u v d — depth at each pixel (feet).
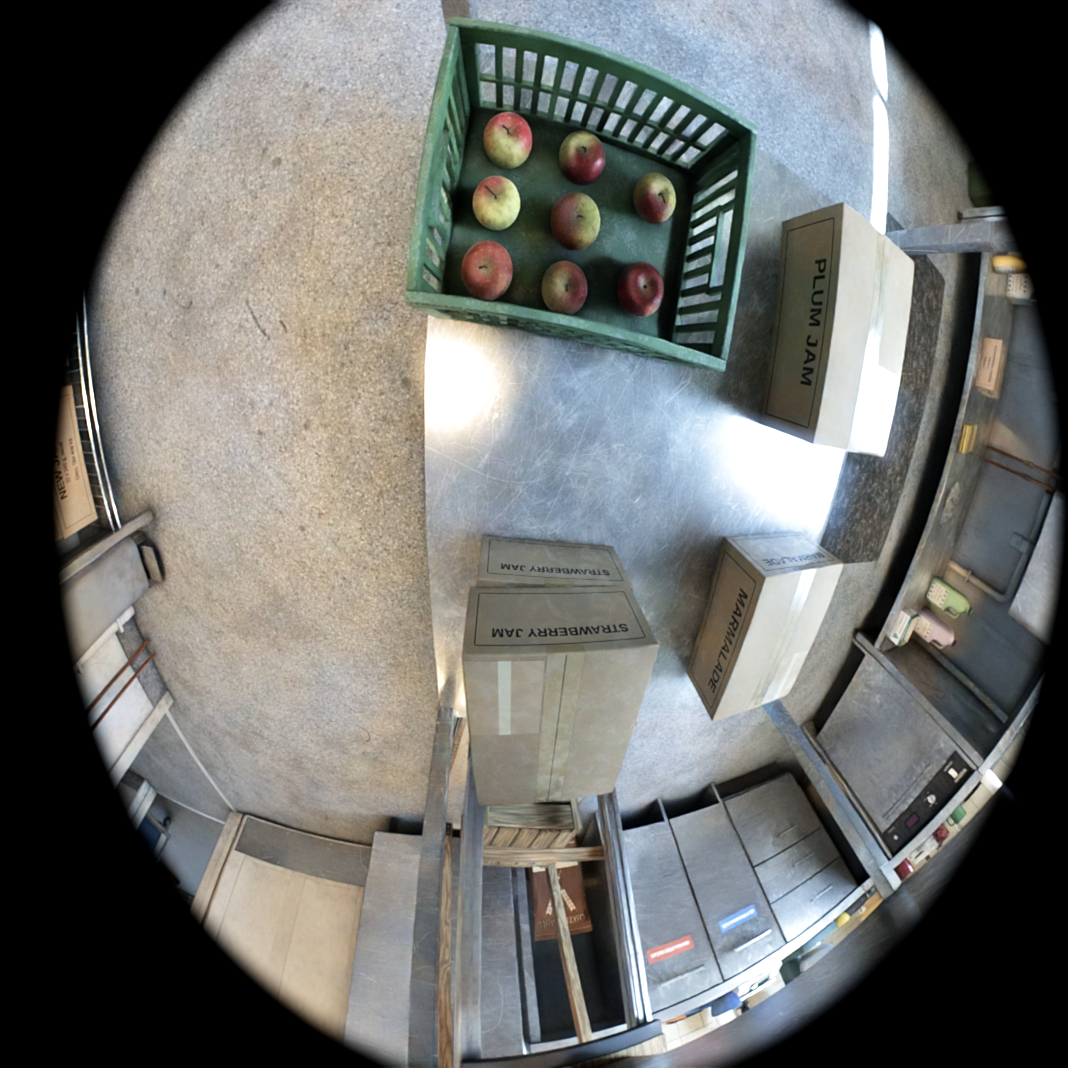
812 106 1.805
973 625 3.206
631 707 1.433
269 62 1.134
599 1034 1.906
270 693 2.920
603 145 1.304
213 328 1.735
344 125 1.506
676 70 1.681
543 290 1.405
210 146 1.234
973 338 2.407
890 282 1.277
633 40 1.569
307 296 1.866
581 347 1.662
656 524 2.086
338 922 3.063
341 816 3.939
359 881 3.744
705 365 1.240
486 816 2.531
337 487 2.359
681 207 1.456
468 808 2.200
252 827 3.647
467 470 1.777
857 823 1.506
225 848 3.137
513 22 1.431
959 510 3.356
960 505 3.319
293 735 3.188
